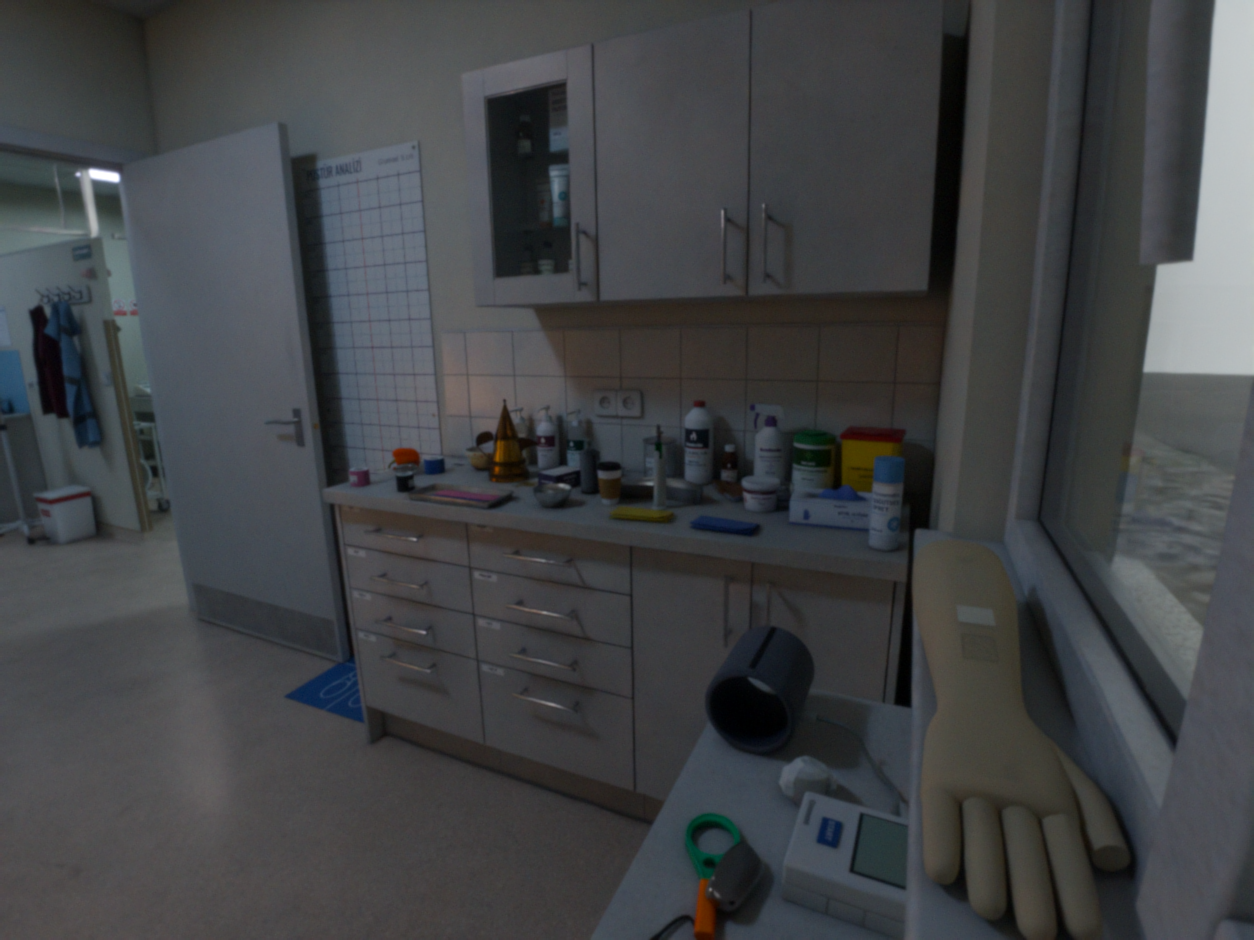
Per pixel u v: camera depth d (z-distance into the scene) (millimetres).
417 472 2039
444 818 1737
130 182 2529
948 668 470
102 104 2459
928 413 1606
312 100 2246
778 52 1311
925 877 333
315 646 2622
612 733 1616
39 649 2681
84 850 1596
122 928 1375
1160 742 359
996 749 378
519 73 1568
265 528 2600
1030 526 764
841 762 787
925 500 1658
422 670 1807
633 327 1897
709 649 1445
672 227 1488
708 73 1380
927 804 357
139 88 2578
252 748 2035
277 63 2282
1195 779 226
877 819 631
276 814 1746
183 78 2514
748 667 794
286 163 2161
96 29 2404
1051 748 382
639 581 1486
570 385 2032
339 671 2510
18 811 1724
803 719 802
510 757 1884
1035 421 766
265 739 2083
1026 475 782
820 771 712
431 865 1577
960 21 1402
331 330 2430
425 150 2085
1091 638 486
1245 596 206
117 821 1703
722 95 1377
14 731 2096
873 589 1259
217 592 2859
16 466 4415
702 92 1394
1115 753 369
